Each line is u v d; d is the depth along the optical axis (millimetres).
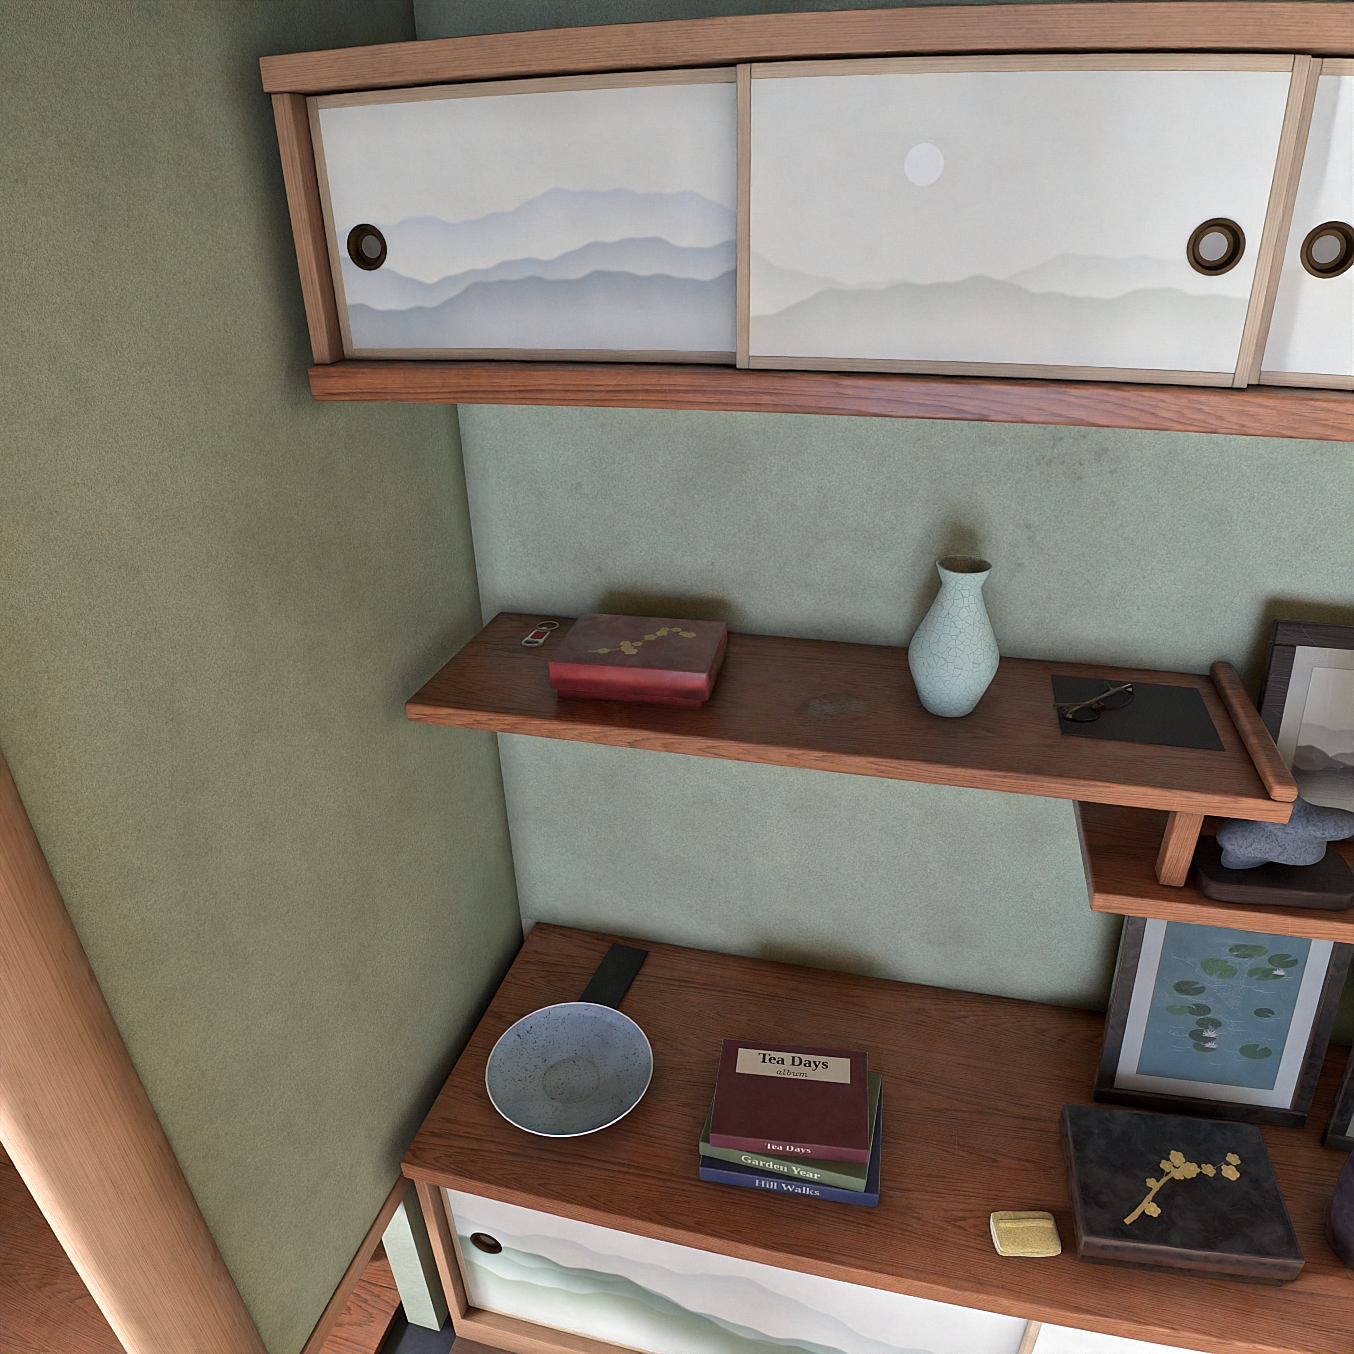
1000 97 753
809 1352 1418
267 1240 1120
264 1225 1113
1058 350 828
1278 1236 1158
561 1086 1481
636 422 1340
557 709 1247
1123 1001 1376
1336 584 1197
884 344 863
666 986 1677
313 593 1107
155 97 797
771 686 1290
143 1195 874
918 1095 1459
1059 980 1589
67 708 785
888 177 801
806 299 863
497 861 1707
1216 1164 1255
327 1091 1228
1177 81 716
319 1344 1241
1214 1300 1155
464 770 1543
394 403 1233
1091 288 799
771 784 1557
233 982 1027
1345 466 1133
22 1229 1792
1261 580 1220
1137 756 1114
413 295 976
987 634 1153
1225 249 766
